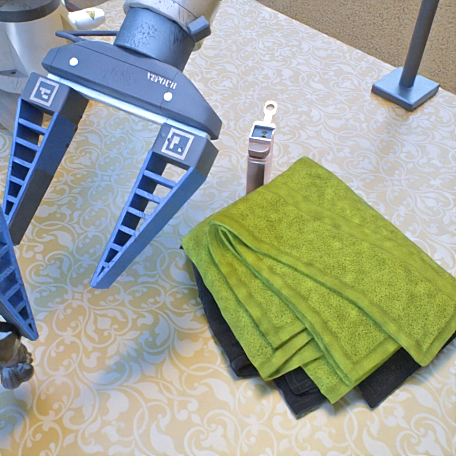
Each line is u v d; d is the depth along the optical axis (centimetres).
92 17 72.0
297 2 196.7
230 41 80.3
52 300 50.2
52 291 50.9
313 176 51.7
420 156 63.6
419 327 44.0
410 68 68.6
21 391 44.4
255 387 44.7
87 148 64.3
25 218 42.8
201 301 49.6
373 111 69.3
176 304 49.9
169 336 47.7
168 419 42.9
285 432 42.3
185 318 49.0
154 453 41.2
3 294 37.1
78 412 43.3
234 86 72.9
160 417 43.0
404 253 46.7
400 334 43.6
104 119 68.0
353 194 51.7
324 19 190.9
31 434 42.2
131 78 39.7
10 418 43.0
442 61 169.9
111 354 46.6
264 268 46.0
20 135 42.8
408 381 45.1
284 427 42.5
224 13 85.8
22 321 38.5
